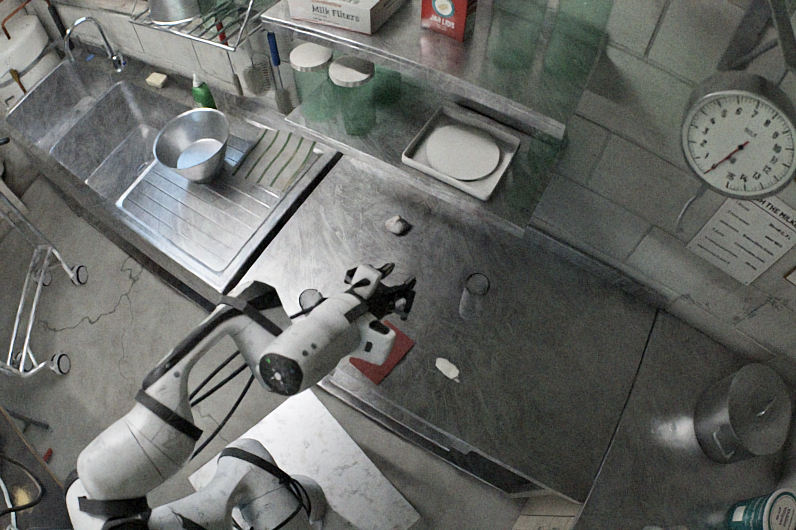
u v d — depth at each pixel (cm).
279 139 157.2
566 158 105.9
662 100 78.1
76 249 243.6
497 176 100.0
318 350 64.0
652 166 92.1
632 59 75.4
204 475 114.3
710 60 65.1
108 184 185.3
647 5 64.8
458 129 105.2
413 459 193.3
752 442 88.7
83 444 192.1
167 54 163.2
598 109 89.5
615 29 72.6
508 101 70.2
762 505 82.9
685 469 103.5
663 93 76.8
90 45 188.4
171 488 185.2
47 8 172.4
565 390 116.5
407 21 80.0
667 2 62.2
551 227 129.2
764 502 83.0
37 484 141.8
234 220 142.4
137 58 176.3
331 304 71.3
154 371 60.5
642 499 101.0
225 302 68.3
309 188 148.6
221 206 145.0
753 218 83.0
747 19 54.0
